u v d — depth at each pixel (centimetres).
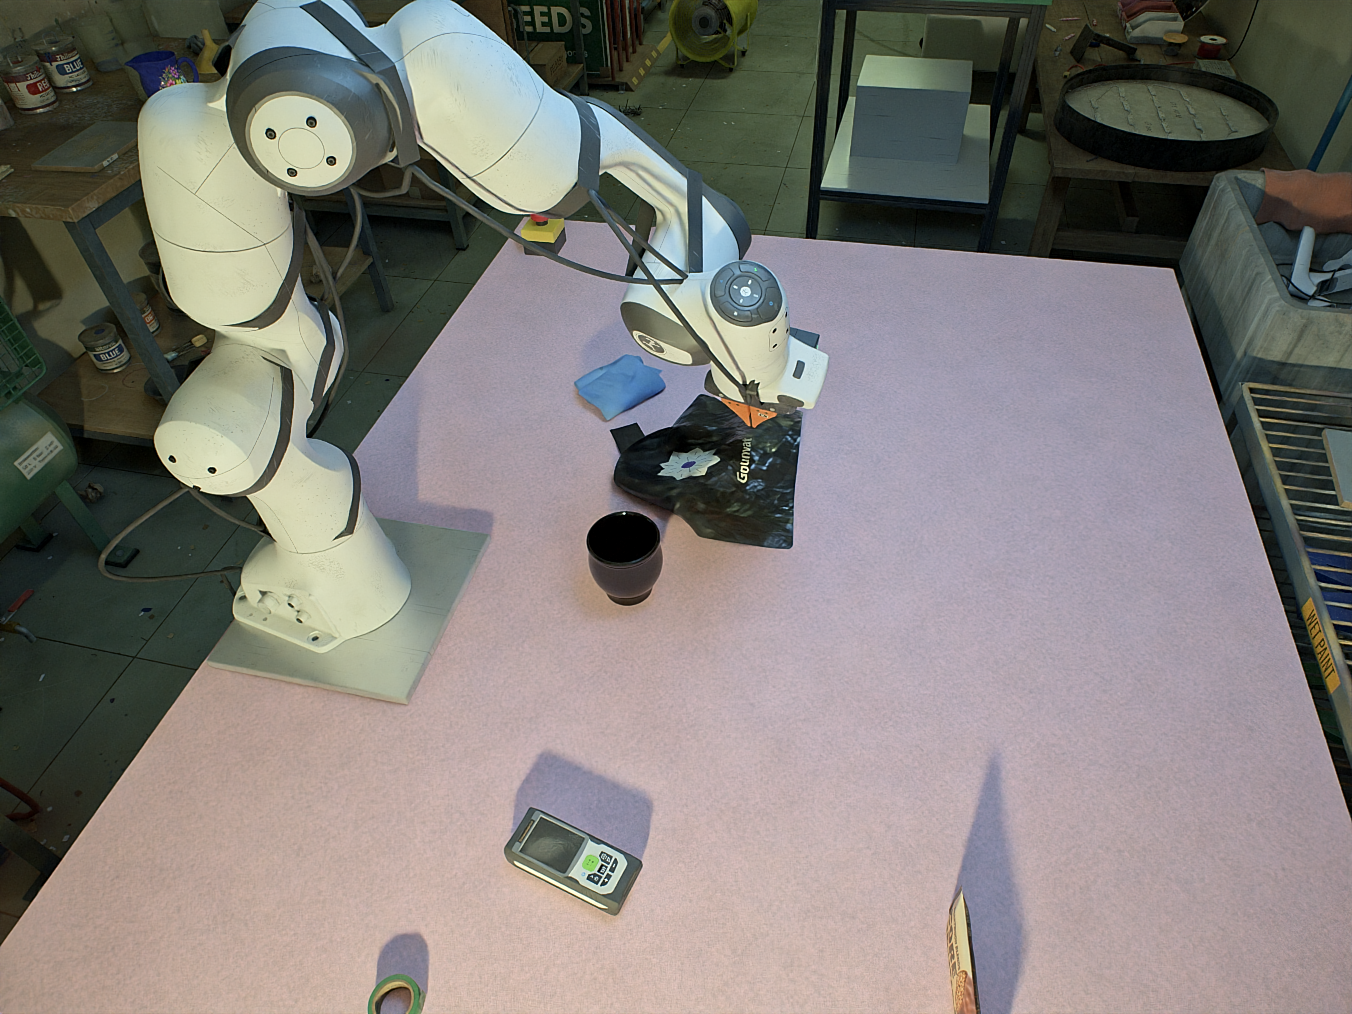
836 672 103.0
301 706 102.2
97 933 84.6
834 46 474.2
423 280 315.0
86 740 185.9
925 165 314.9
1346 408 146.5
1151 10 324.6
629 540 112.6
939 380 141.6
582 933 83.3
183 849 90.4
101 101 215.9
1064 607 108.5
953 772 93.6
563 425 136.8
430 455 132.9
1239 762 93.1
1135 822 88.9
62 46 215.2
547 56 394.0
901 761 94.7
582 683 103.1
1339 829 87.6
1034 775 93.0
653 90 437.5
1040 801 90.9
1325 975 78.3
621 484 124.2
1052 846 87.5
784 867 87.0
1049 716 97.9
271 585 104.1
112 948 83.6
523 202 74.9
